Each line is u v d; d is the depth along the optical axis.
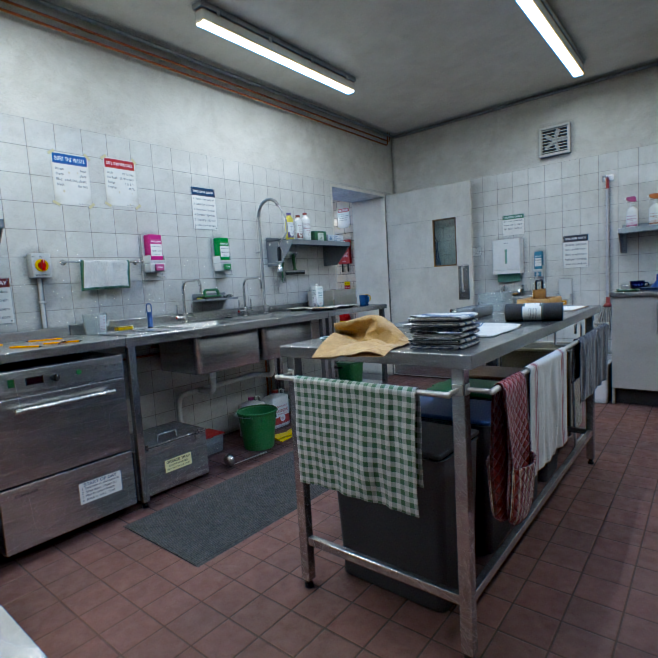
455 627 1.499
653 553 1.821
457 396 1.276
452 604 1.601
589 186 4.274
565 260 4.461
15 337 2.532
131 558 2.006
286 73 3.680
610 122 4.121
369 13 2.926
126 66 3.007
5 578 1.916
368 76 3.823
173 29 2.971
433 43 3.349
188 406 3.396
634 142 4.029
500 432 1.320
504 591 1.655
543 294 2.177
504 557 1.547
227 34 2.860
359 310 3.905
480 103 4.576
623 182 4.110
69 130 2.747
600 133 4.176
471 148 4.903
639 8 3.056
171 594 1.750
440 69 3.774
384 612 1.587
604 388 3.848
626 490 2.346
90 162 2.842
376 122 4.941
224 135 3.613
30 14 2.584
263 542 2.069
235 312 3.696
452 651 1.404
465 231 4.862
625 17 3.156
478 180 4.894
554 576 1.720
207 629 1.557
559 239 4.478
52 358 2.354
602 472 2.569
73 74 2.761
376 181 5.240
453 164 5.042
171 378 3.286
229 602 1.685
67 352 2.142
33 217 2.608
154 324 3.161
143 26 2.918
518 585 1.682
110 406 2.308
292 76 3.739
